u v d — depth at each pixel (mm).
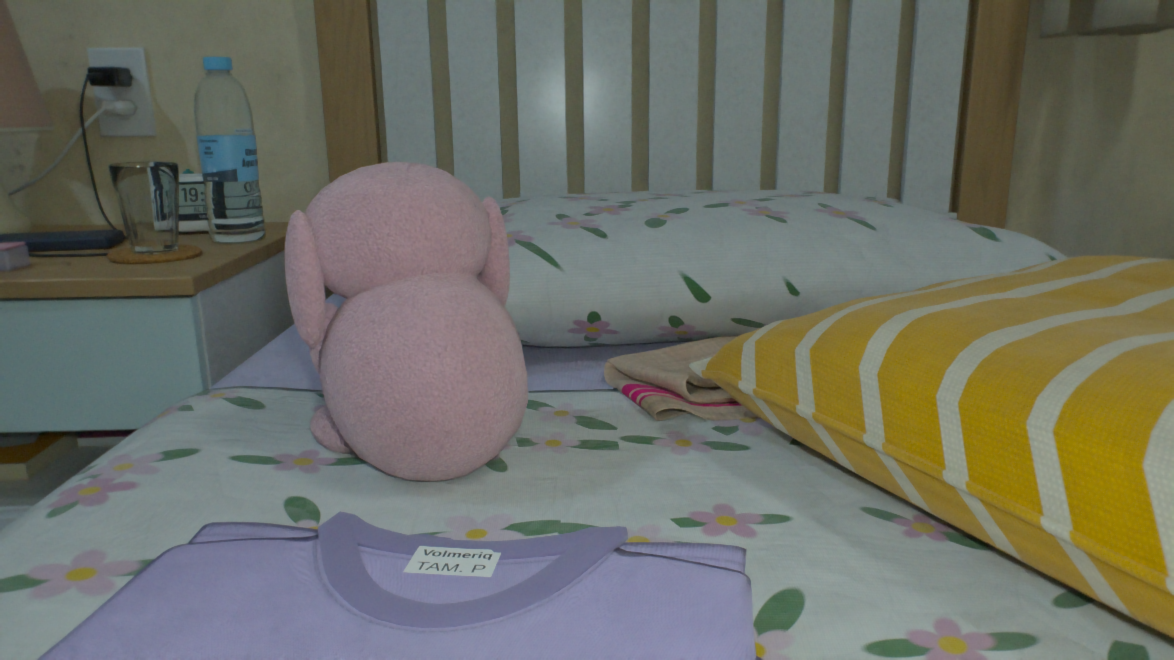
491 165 1193
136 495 465
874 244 768
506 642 295
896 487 430
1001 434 368
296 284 480
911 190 1218
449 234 487
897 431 416
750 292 731
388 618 310
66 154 1204
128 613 305
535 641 295
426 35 1148
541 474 512
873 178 1212
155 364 843
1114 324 436
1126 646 345
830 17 1157
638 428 584
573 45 1186
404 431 461
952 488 388
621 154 1194
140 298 828
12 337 832
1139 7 1021
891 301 508
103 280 817
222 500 470
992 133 1196
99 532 426
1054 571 354
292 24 1169
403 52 1153
